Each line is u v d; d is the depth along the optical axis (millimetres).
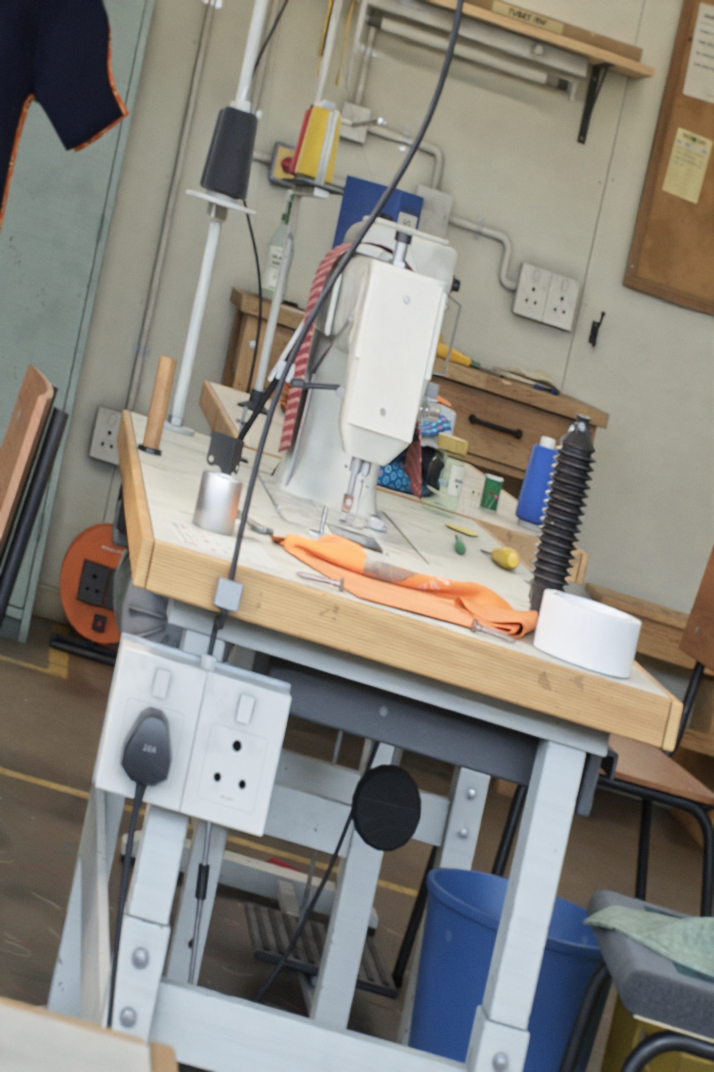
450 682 2534
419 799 3317
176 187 7234
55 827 5074
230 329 7302
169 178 7249
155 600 3272
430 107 2425
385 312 3071
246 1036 2648
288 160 7218
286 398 4961
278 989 4478
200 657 2587
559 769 2638
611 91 7354
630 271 7383
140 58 6751
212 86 7239
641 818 4774
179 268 7273
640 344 7424
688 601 7503
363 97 7284
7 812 5068
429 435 4070
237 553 2491
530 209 7359
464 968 3679
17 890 4559
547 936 3919
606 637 2582
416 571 2952
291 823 3765
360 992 4624
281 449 3396
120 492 3436
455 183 7331
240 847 5403
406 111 7300
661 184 7378
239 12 7229
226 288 7291
